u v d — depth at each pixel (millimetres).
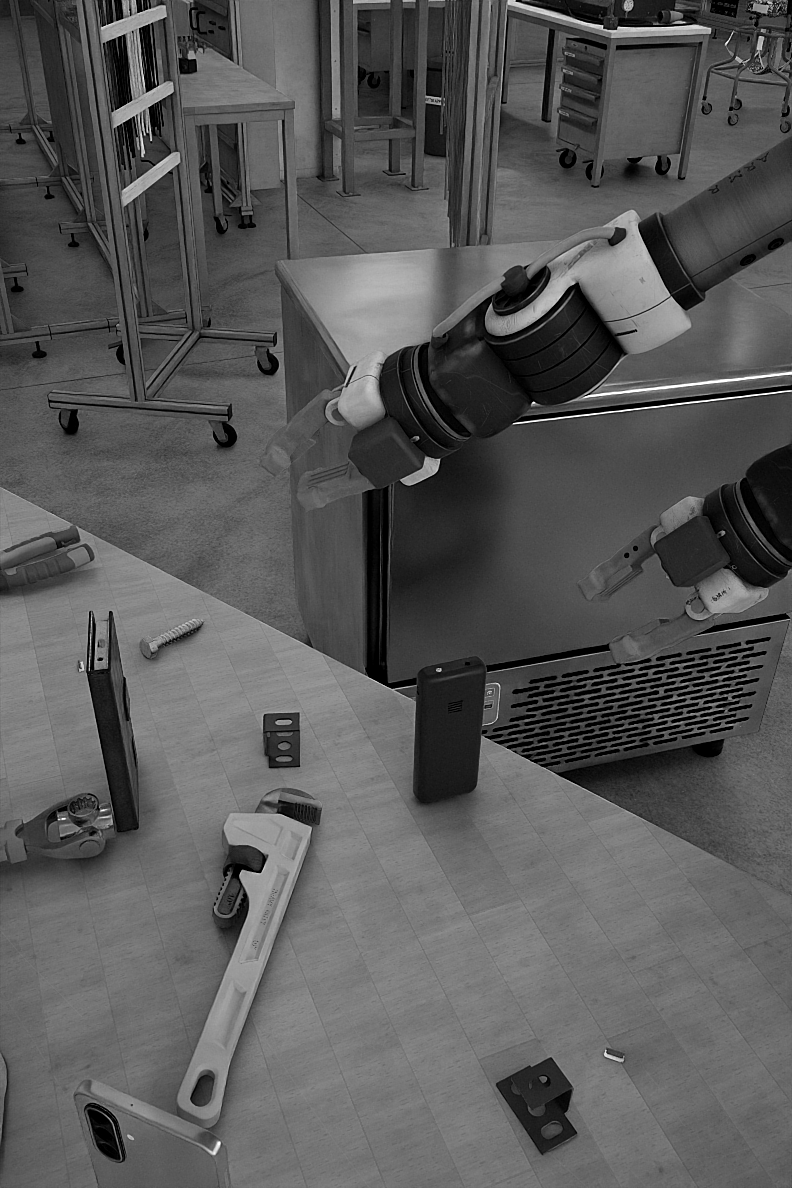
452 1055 688
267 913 756
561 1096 659
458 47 2524
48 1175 622
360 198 5571
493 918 777
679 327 574
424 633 1742
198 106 3585
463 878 806
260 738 927
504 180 5921
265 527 2895
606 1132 649
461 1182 623
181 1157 487
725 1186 624
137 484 3075
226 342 3675
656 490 1713
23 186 5391
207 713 953
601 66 5576
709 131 7038
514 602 1760
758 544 644
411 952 752
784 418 1706
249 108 3647
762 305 1875
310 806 836
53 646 1027
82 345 3903
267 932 740
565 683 1939
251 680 991
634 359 1668
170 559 2759
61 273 4538
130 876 802
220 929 765
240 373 3724
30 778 883
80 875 802
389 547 1630
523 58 9296
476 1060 686
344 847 829
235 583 2675
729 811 2072
